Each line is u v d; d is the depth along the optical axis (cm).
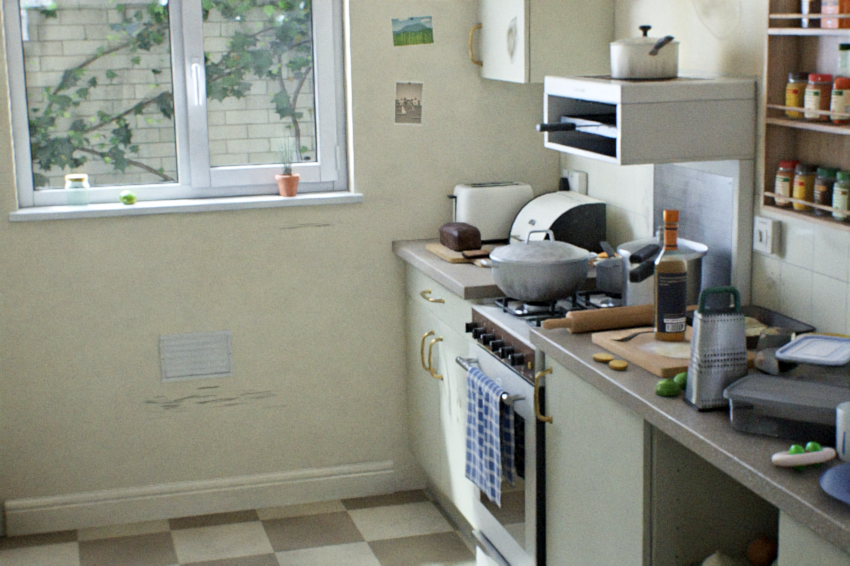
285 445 486.0
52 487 467.0
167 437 474.3
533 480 356.5
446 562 435.1
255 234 469.7
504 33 449.4
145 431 471.9
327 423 488.6
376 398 491.7
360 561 437.3
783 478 233.4
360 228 479.0
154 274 463.1
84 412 465.3
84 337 460.8
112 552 449.0
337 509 483.4
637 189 429.3
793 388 260.6
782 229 345.6
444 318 438.2
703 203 375.7
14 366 456.5
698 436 258.0
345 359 486.1
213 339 471.3
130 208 455.2
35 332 456.3
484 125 484.1
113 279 459.9
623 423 302.8
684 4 390.6
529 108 487.3
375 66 470.2
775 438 254.9
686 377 288.2
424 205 483.6
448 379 438.6
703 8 379.7
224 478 481.9
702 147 351.5
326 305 480.7
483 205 467.9
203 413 476.1
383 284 484.8
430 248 457.4
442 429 450.0
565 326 338.8
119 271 459.9
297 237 473.7
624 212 440.3
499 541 388.9
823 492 226.4
